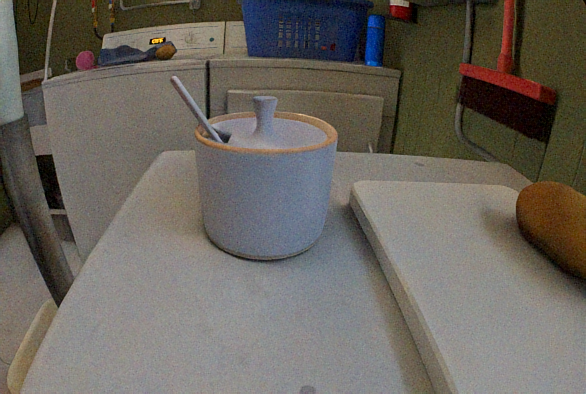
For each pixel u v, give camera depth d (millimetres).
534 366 99
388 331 150
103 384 111
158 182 295
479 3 543
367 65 1059
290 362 134
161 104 1019
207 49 1430
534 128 417
